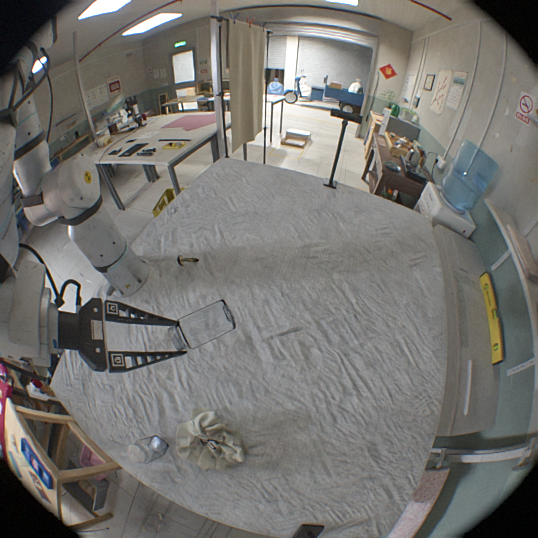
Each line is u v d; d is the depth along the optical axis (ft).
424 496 0.710
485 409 1.049
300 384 1.412
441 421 1.252
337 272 2.017
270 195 2.685
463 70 1.931
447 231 2.710
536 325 0.643
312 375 1.454
